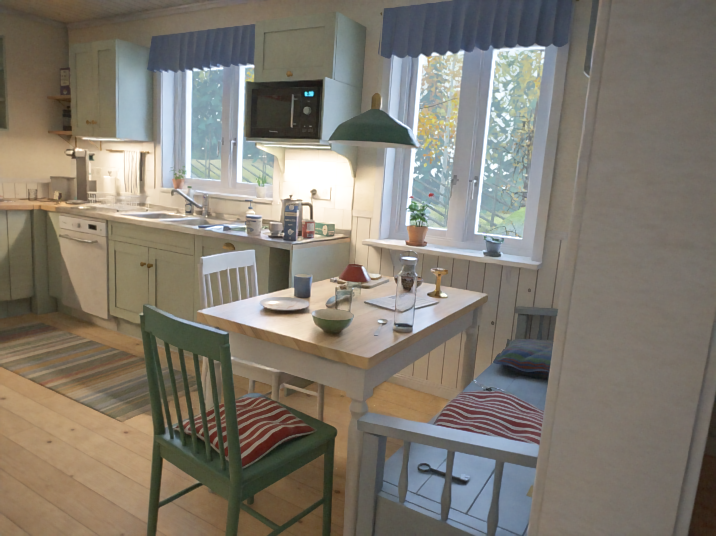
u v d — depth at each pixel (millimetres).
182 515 1937
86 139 4707
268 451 1539
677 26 449
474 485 1470
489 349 2962
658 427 492
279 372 2192
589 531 536
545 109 2786
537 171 2862
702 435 479
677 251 468
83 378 3059
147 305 1518
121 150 4398
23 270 4099
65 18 4456
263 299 2109
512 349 2390
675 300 473
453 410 1841
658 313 482
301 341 1703
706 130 447
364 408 1652
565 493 545
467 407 1867
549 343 2474
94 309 3922
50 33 4560
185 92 4210
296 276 2246
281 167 3535
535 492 568
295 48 3033
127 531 1834
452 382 3105
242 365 2272
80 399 2792
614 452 515
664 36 455
